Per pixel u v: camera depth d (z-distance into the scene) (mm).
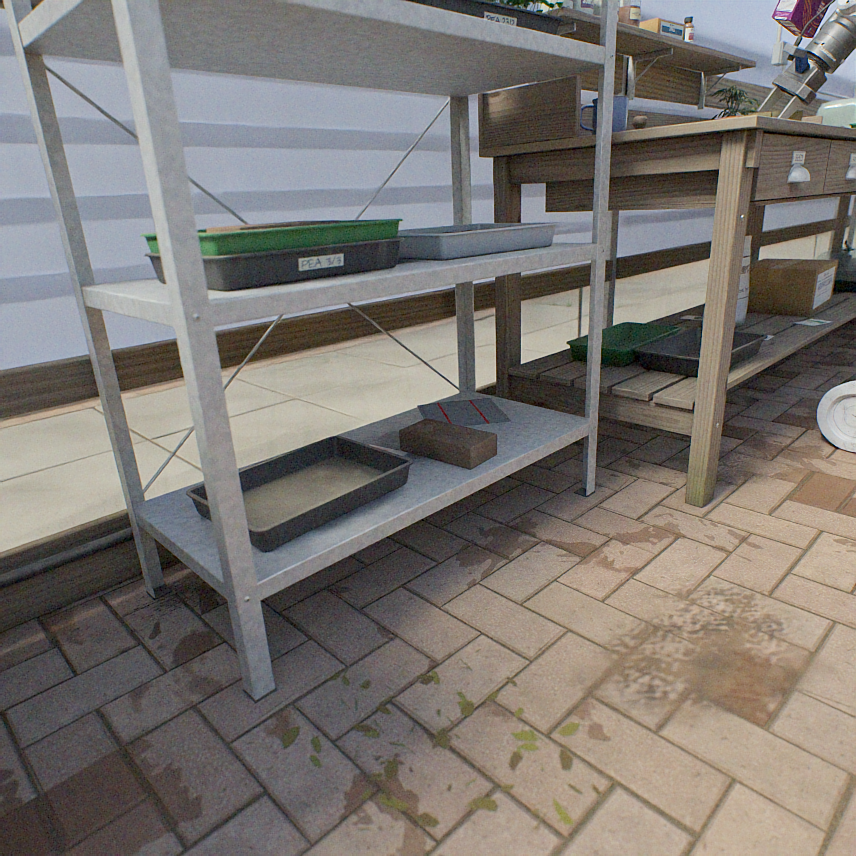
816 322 2180
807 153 1458
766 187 1330
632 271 2442
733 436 1928
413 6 910
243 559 908
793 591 1184
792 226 3603
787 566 1261
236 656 1087
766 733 882
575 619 1136
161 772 868
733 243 1292
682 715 917
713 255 1323
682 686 972
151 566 1273
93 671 1068
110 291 962
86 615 1220
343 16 847
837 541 1341
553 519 1491
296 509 1154
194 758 888
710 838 743
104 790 847
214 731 937
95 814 813
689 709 926
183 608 1226
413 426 1413
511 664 1037
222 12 804
